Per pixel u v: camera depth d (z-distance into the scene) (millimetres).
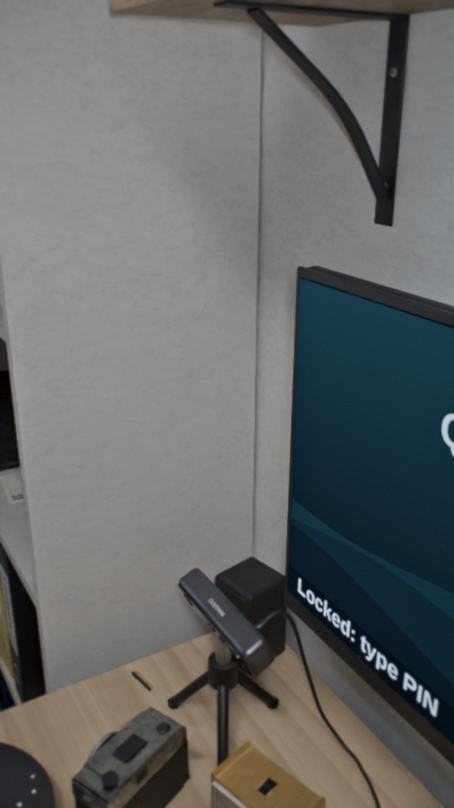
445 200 639
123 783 684
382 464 538
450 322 457
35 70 711
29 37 699
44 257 774
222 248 879
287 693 904
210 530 1015
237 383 956
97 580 946
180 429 934
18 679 1257
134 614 995
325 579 634
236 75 817
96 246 799
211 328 908
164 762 733
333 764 807
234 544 1046
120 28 738
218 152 836
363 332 529
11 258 758
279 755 818
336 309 551
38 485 858
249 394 972
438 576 509
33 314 789
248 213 882
